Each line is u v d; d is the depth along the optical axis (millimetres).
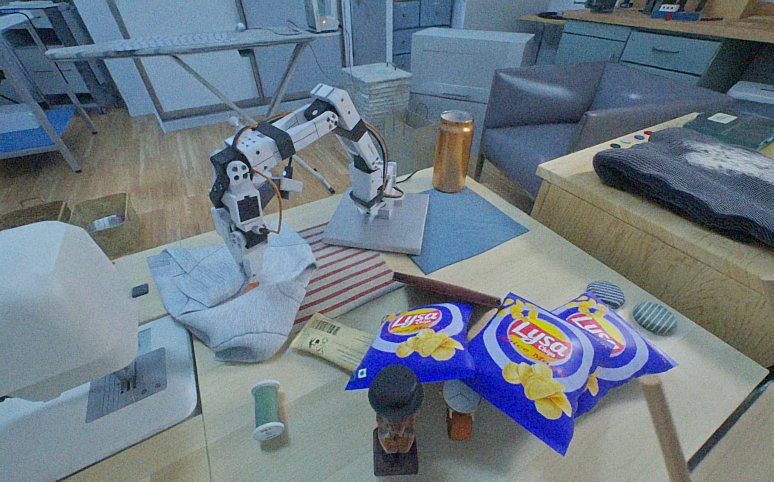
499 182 2201
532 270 533
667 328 431
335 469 324
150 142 2742
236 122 1856
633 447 337
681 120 812
